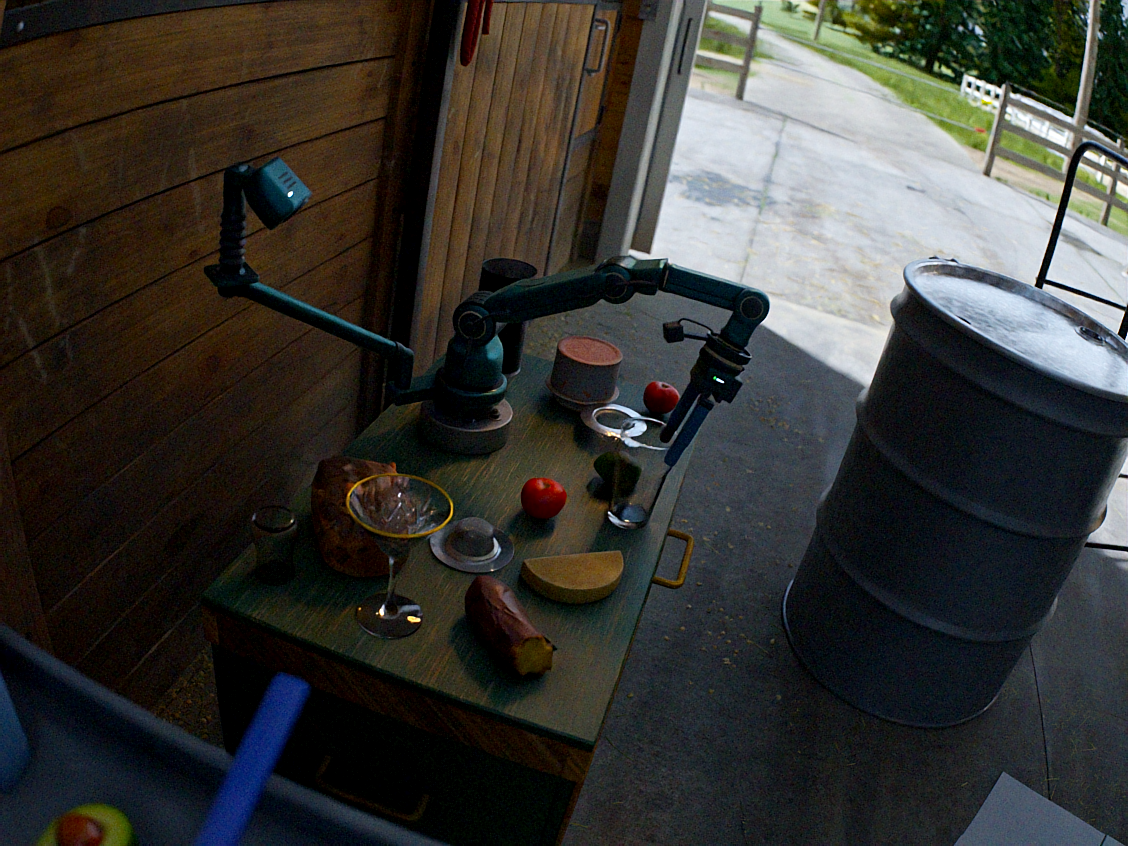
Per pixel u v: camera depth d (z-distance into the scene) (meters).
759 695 1.784
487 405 1.381
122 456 1.213
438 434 1.389
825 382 3.287
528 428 1.503
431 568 1.143
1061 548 1.511
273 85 1.302
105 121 0.954
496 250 2.514
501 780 1.011
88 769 0.497
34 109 0.815
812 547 1.938
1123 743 1.687
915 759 1.652
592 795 1.494
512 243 2.658
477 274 2.408
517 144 2.392
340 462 1.153
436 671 0.984
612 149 3.780
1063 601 2.230
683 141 7.284
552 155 2.794
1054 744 1.700
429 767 1.039
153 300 1.186
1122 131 39.602
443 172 1.926
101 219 1.017
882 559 1.673
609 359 1.558
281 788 0.494
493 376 1.376
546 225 3.003
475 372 1.357
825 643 1.826
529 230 2.803
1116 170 9.752
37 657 0.529
